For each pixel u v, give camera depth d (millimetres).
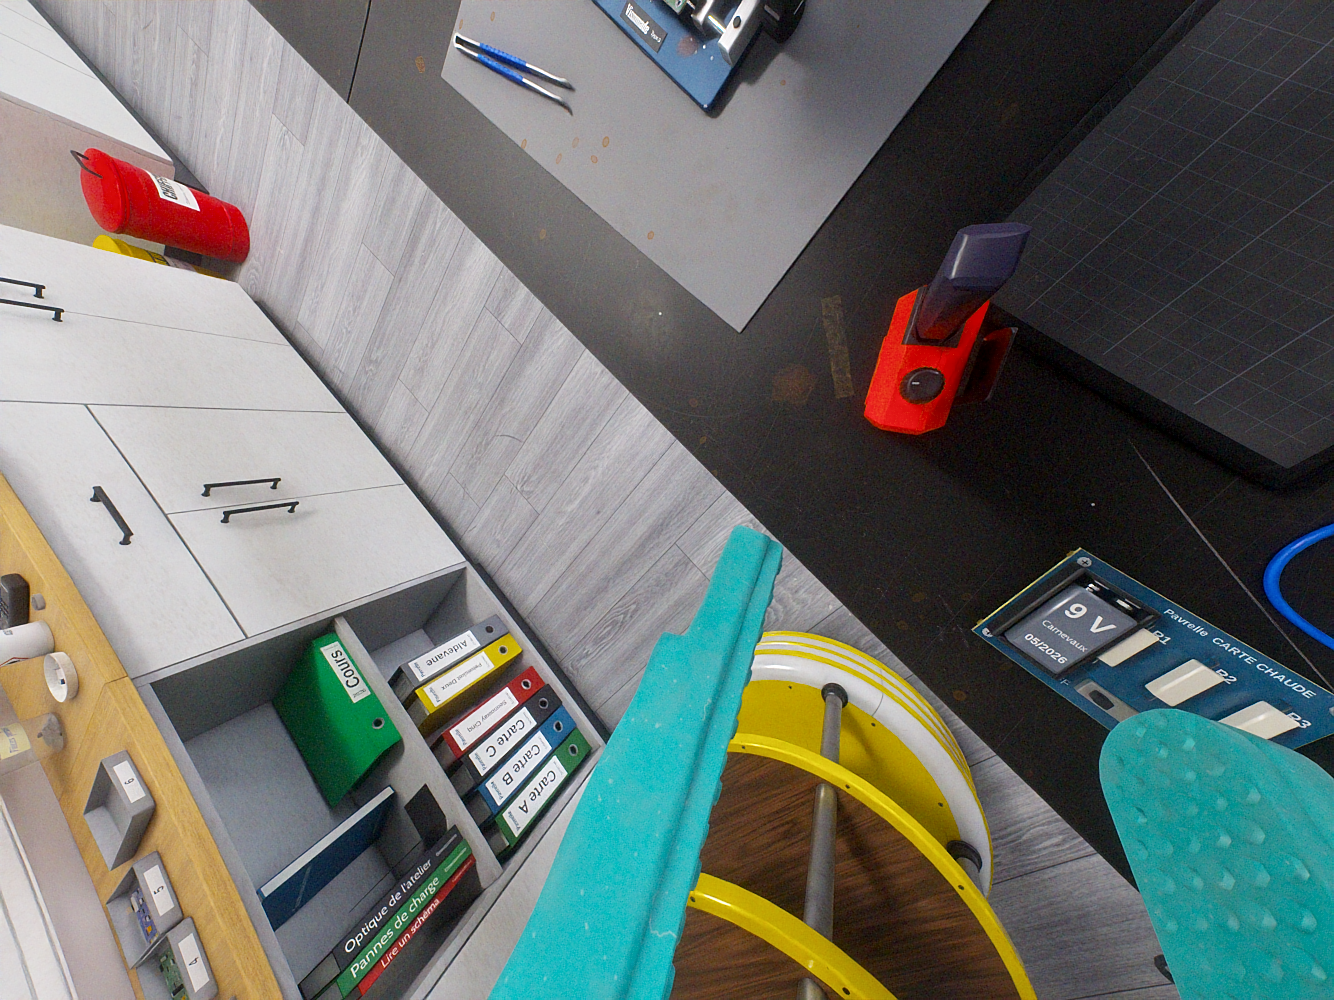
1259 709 221
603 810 53
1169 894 73
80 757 907
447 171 412
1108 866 883
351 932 822
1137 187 216
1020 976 569
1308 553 220
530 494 1399
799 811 661
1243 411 212
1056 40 232
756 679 922
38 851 948
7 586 889
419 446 1601
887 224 268
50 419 1084
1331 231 198
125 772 785
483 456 1468
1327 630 222
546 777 1171
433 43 398
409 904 878
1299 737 222
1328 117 196
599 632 1350
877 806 611
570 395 1276
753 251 301
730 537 91
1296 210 200
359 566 1235
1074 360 231
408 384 1579
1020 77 238
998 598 269
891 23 256
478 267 1360
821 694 860
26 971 849
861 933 646
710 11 281
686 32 295
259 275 1860
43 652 885
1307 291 202
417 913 877
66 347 1227
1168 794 77
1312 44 196
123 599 921
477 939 874
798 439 306
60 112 1597
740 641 72
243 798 1082
